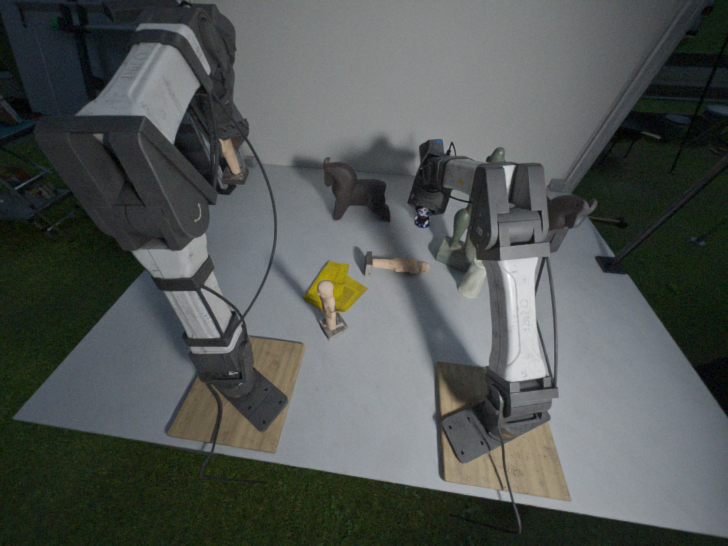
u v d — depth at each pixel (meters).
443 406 0.504
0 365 1.385
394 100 0.892
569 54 0.749
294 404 0.517
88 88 1.214
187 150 1.507
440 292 0.700
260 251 0.791
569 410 0.516
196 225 0.305
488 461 0.449
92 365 0.561
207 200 0.339
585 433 0.491
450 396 0.516
